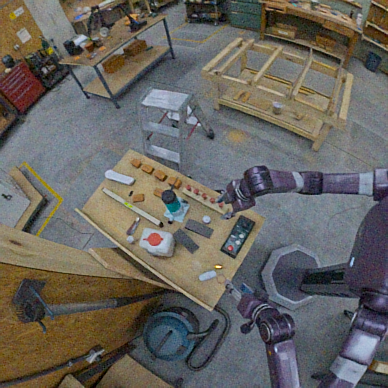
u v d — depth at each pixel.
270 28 2.927
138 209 1.010
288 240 1.675
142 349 1.471
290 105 1.668
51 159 2.510
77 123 2.716
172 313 1.222
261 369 1.278
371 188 0.517
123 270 0.720
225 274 0.877
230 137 2.190
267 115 2.015
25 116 3.189
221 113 2.353
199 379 1.312
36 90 3.091
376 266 0.374
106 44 2.124
